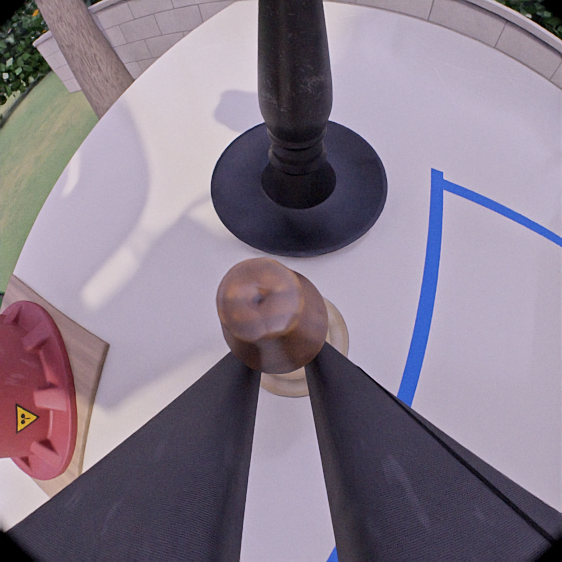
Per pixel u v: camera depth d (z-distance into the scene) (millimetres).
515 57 691
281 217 215
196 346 191
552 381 154
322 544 137
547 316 173
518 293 182
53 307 204
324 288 198
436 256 198
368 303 192
